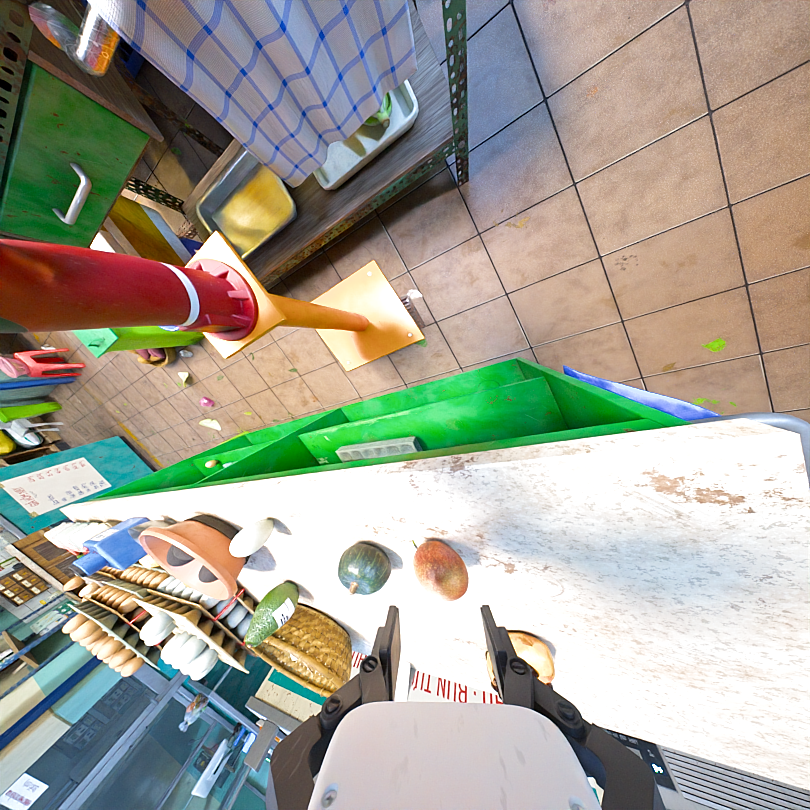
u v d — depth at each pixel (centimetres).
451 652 35.4
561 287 75.2
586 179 63.8
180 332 121.3
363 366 110.9
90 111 31.7
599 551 19.4
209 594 40.3
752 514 14.7
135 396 190.4
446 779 7.2
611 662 24.8
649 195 61.5
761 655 18.7
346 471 28.2
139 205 75.2
